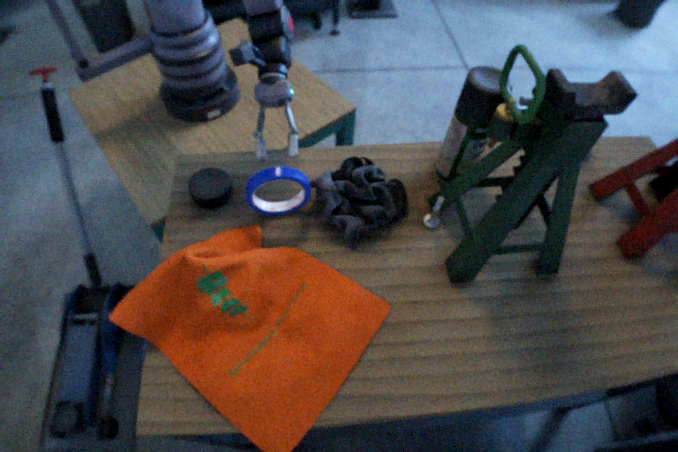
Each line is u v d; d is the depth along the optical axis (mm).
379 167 646
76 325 1073
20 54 2006
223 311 504
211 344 504
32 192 1460
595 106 357
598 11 2344
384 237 601
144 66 1107
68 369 982
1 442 964
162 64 858
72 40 717
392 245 594
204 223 611
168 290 488
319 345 497
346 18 2160
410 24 2137
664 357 496
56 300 1215
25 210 1412
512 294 551
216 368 478
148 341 507
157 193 849
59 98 1777
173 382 479
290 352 494
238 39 1182
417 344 511
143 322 477
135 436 1000
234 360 487
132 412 1036
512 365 496
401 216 616
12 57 1994
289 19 587
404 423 811
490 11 2254
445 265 576
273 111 999
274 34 580
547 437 1013
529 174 435
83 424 917
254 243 586
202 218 617
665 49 2141
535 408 824
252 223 613
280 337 511
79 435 993
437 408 467
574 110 360
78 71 788
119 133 953
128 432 1006
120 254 1315
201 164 679
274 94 576
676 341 508
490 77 509
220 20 2143
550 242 515
